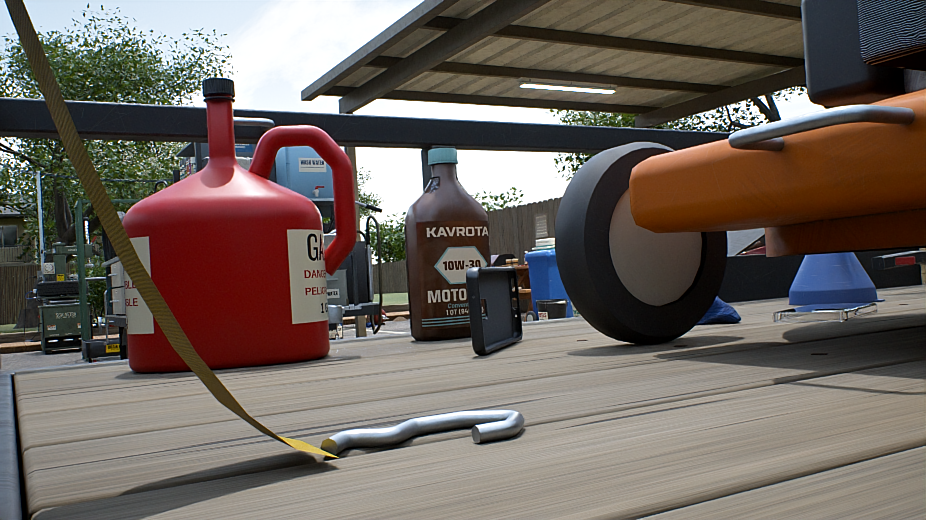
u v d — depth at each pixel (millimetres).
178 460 355
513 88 9258
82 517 270
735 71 9118
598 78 8802
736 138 515
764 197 567
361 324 8584
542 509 247
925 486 247
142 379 722
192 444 391
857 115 451
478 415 387
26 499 329
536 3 5540
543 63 8227
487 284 810
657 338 753
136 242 771
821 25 757
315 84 8287
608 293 724
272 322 778
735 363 577
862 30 642
